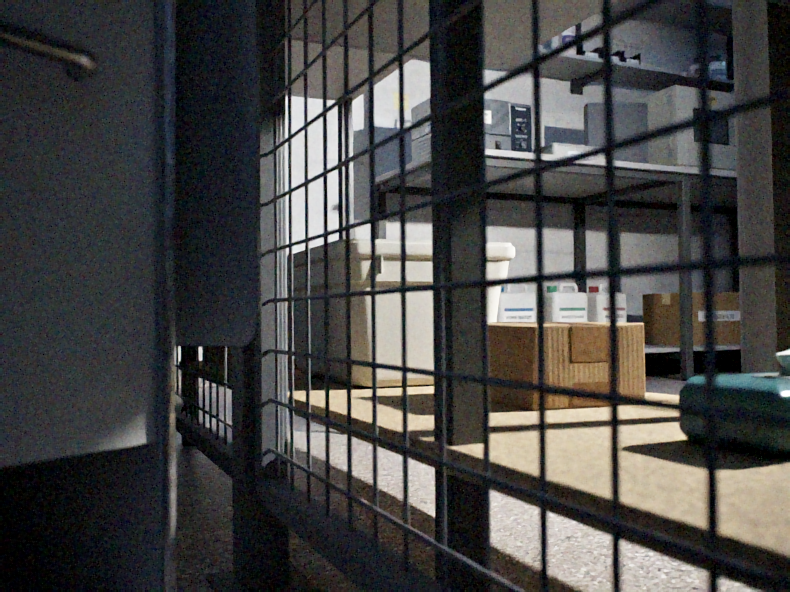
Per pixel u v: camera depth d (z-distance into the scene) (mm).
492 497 1212
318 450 1656
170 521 423
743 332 1533
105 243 402
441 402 446
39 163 373
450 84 586
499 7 1025
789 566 307
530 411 780
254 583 792
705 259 262
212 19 551
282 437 780
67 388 382
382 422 712
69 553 472
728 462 501
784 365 566
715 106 3676
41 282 372
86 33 395
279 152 787
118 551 444
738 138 1544
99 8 402
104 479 452
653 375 3539
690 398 564
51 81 379
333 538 574
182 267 566
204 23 556
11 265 360
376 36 1129
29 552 498
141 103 423
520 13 1046
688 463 500
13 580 506
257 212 522
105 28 405
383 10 1032
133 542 436
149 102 427
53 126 379
